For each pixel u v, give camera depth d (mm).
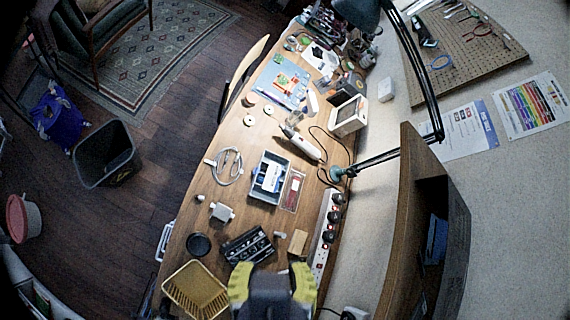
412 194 276
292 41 886
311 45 966
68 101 467
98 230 673
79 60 645
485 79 418
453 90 543
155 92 1074
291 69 823
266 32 1802
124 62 931
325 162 779
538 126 214
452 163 476
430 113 411
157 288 358
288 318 78
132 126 950
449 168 480
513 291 150
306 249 654
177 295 384
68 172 593
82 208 629
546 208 154
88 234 615
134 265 763
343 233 762
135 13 757
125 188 859
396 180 657
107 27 569
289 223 645
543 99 192
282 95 757
